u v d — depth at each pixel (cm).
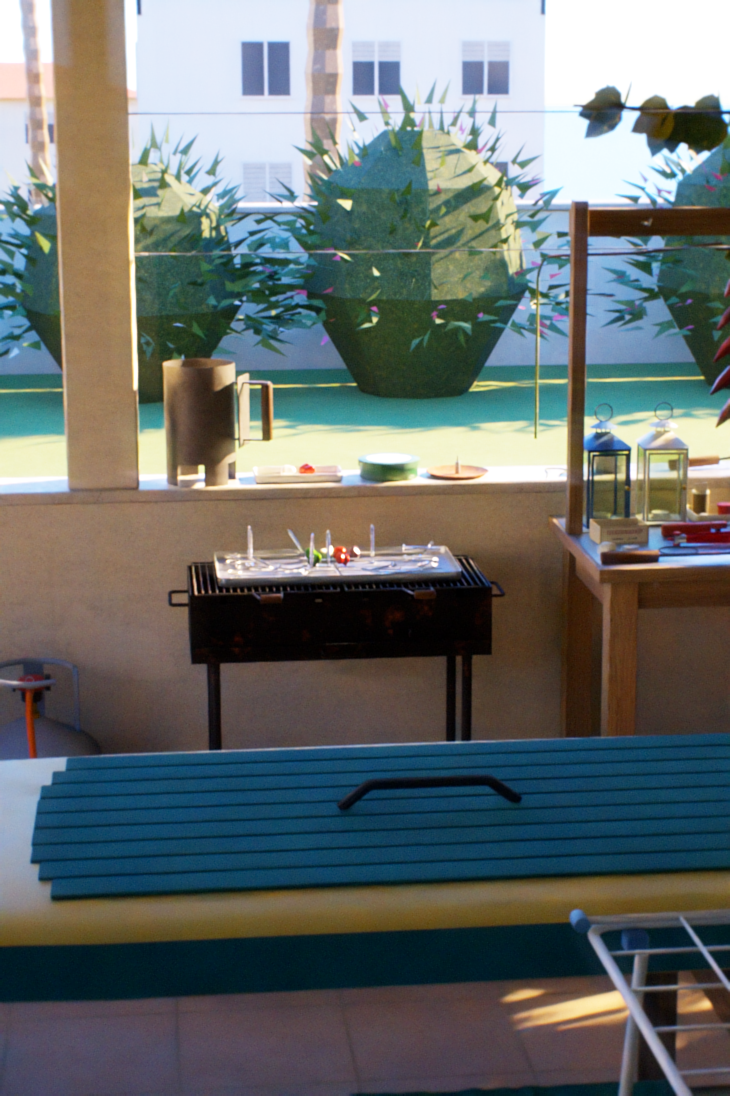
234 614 434.4
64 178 446.1
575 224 437.5
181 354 1217.0
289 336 1371.7
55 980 238.4
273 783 284.4
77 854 257.8
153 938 239.0
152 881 248.7
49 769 292.9
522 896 246.8
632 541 442.5
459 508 471.3
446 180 1202.9
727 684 487.4
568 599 468.8
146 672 471.7
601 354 1397.0
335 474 469.5
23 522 461.2
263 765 292.2
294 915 242.4
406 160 1210.8
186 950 239.0
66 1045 400.5
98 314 453.1
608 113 458.8
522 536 474.3
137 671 471.4
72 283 451.1
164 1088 383.1
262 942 239.7
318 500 467.3
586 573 455.5
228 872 251.5
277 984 241.0
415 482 469.4
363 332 1222.9
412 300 1199.1
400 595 437.4
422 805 275.2
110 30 440.6
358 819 269.9
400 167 1208.3
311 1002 418.6
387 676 478.0
